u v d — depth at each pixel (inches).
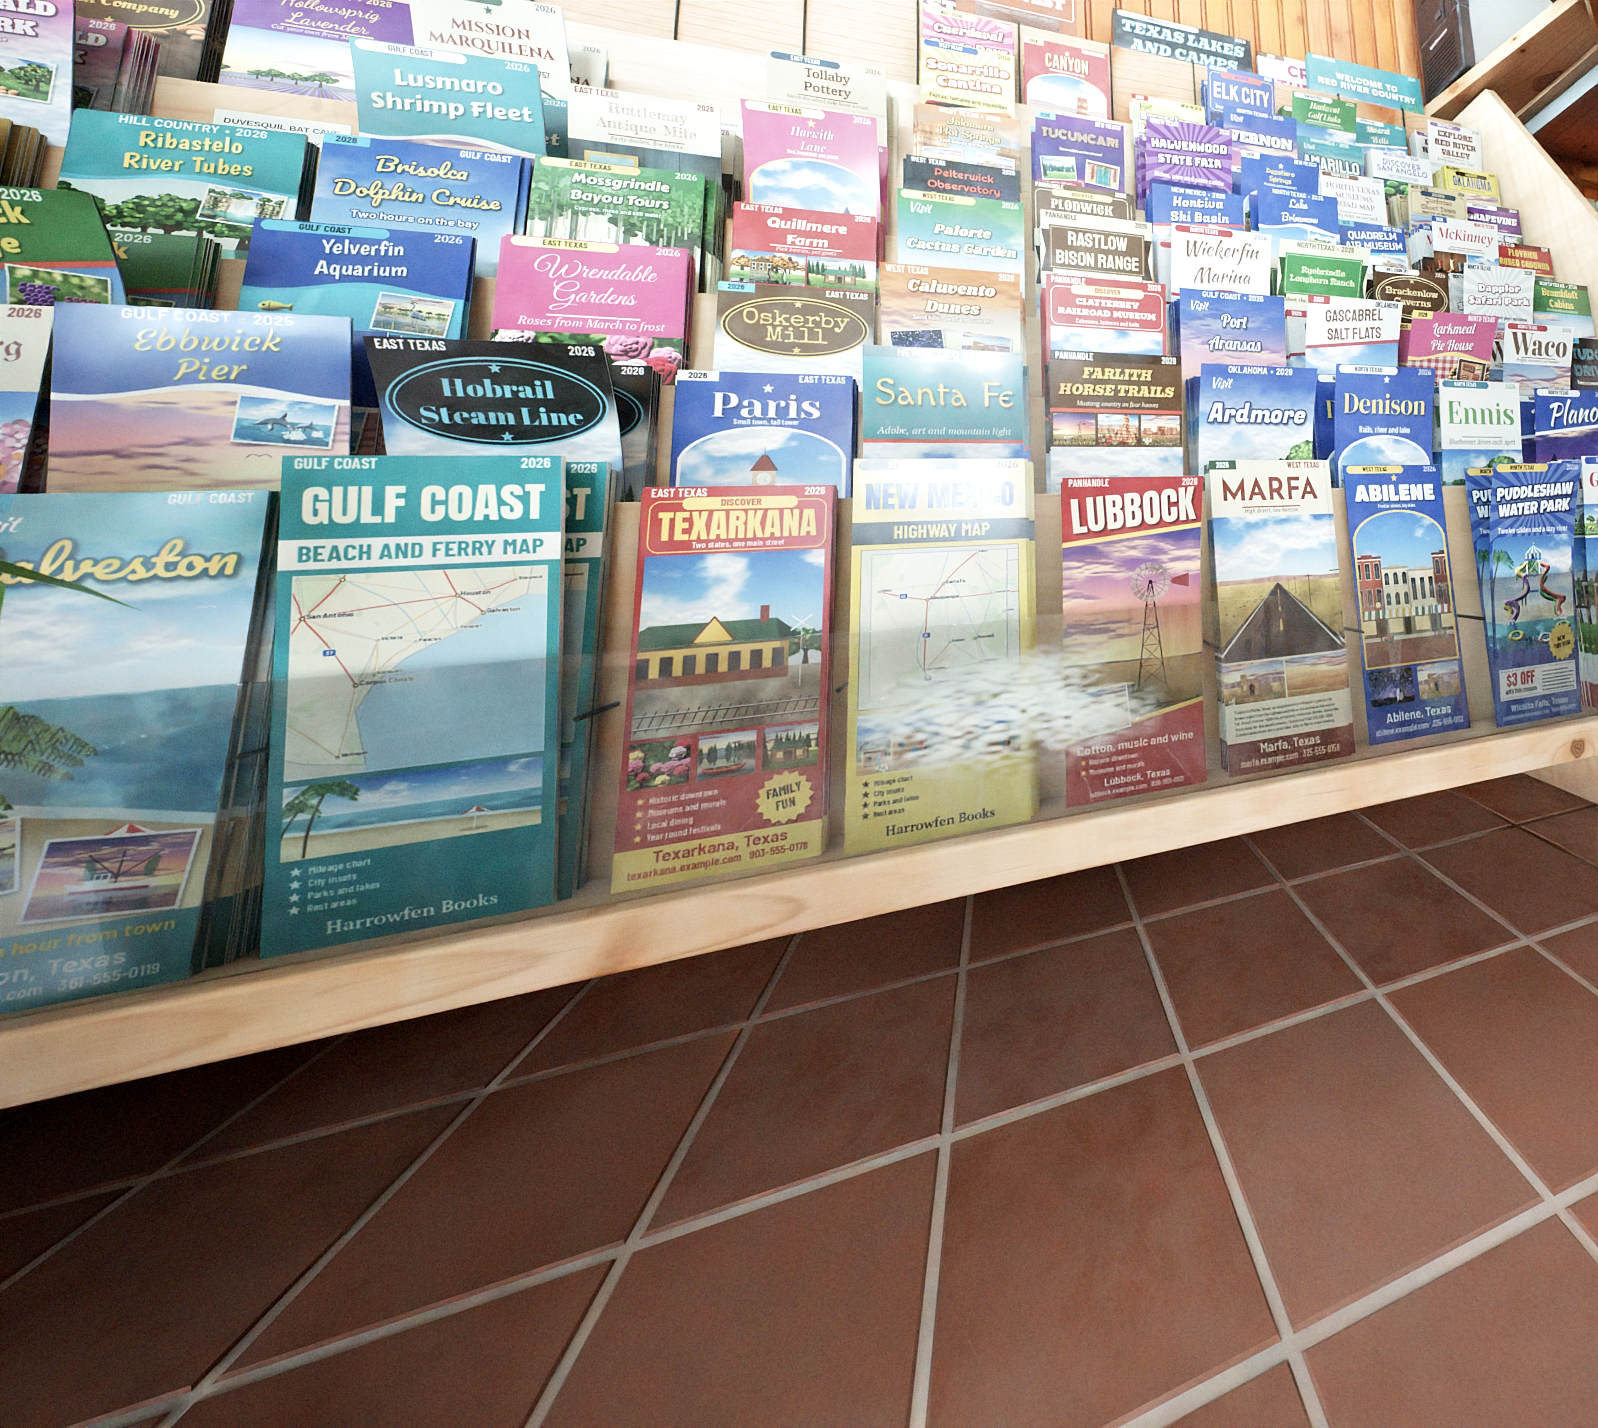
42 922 9.43
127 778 9.93
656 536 12.90
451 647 11.20
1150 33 32.64
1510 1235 11.72
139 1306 11.65
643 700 12.38
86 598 10.11
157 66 16.10
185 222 14.53
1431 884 23.49
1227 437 18.21
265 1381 10.45
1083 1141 13.96
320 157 15.32
